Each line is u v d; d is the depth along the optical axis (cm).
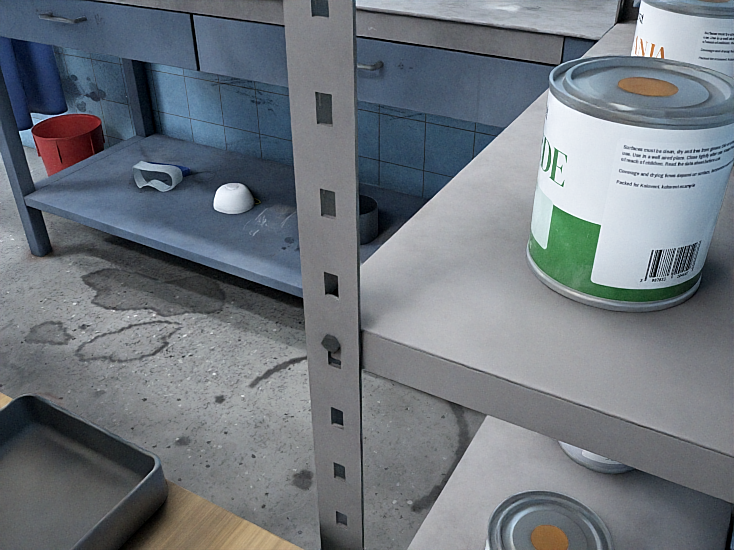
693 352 37.7
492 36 118.2
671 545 73.5
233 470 153.3
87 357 185.3
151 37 156.8
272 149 234.4
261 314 200.7
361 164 219.3
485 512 77.4
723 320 40.0
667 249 38.5
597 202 38.0
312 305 40.3
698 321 39.9
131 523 38.1
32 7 171.4
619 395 35.0
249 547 38.2
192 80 237.0
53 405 43.2
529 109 68.3
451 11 122.8
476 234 48.3
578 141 37.4
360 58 133.2
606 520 76.3
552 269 42.2
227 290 210.8
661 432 33.0
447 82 126.8
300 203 36.9
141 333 193.8
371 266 45.0
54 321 198.5
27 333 194.0
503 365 37.0
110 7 158.5
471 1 129.2
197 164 233.2
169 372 180.2
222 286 212.6
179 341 190.8
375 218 188.5
